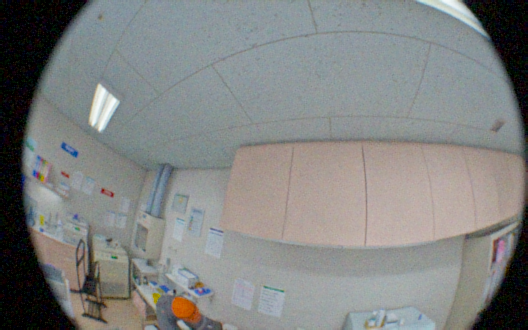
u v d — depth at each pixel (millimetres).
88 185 1252
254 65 539
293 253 1125
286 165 965
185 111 851
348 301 808
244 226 892
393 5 171
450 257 559
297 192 871
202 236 1464
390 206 654
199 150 1380
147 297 880
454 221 434
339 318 759
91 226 1201
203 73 580
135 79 550
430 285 557
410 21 189
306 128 890
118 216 1798
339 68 486
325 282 943
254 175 1015
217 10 302
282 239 788
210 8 290
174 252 1502
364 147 833
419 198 596
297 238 765
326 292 903
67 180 826
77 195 1013
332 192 802
